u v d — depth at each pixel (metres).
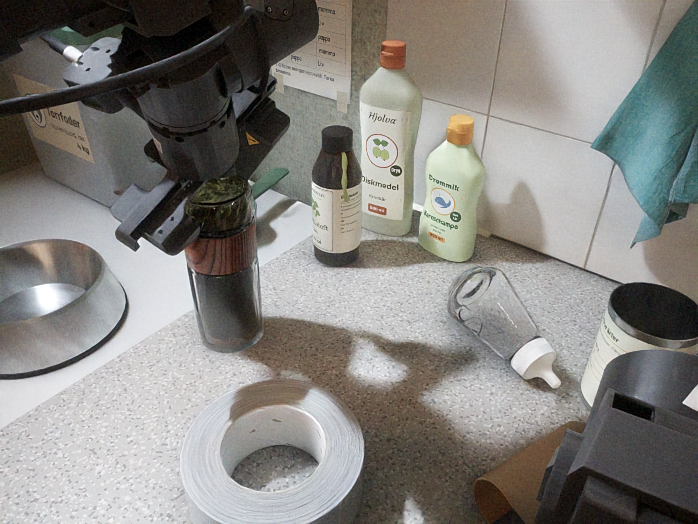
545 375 0.535
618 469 0.120
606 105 0.600
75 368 0.627
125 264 0.782
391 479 0.467
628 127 0.560
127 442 0.491
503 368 0.568
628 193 0.626
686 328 0.499
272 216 0.888
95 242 0.823
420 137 0.760
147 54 0.330
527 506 0.408
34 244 0.716
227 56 0.334
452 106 0.712
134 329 0.678
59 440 0.491
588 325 0.622
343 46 0.779
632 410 0.170
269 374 0.556
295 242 0.832
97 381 0.546
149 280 0.754
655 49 0.550
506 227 0.740
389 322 0.620
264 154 0.481
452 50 0.678
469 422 0.514
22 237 0.830
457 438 0.500
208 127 0.370
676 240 0.617
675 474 0.119
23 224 0.858
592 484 0.118
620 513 0.114
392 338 0.600
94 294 0.645
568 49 0.599
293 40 0.362
